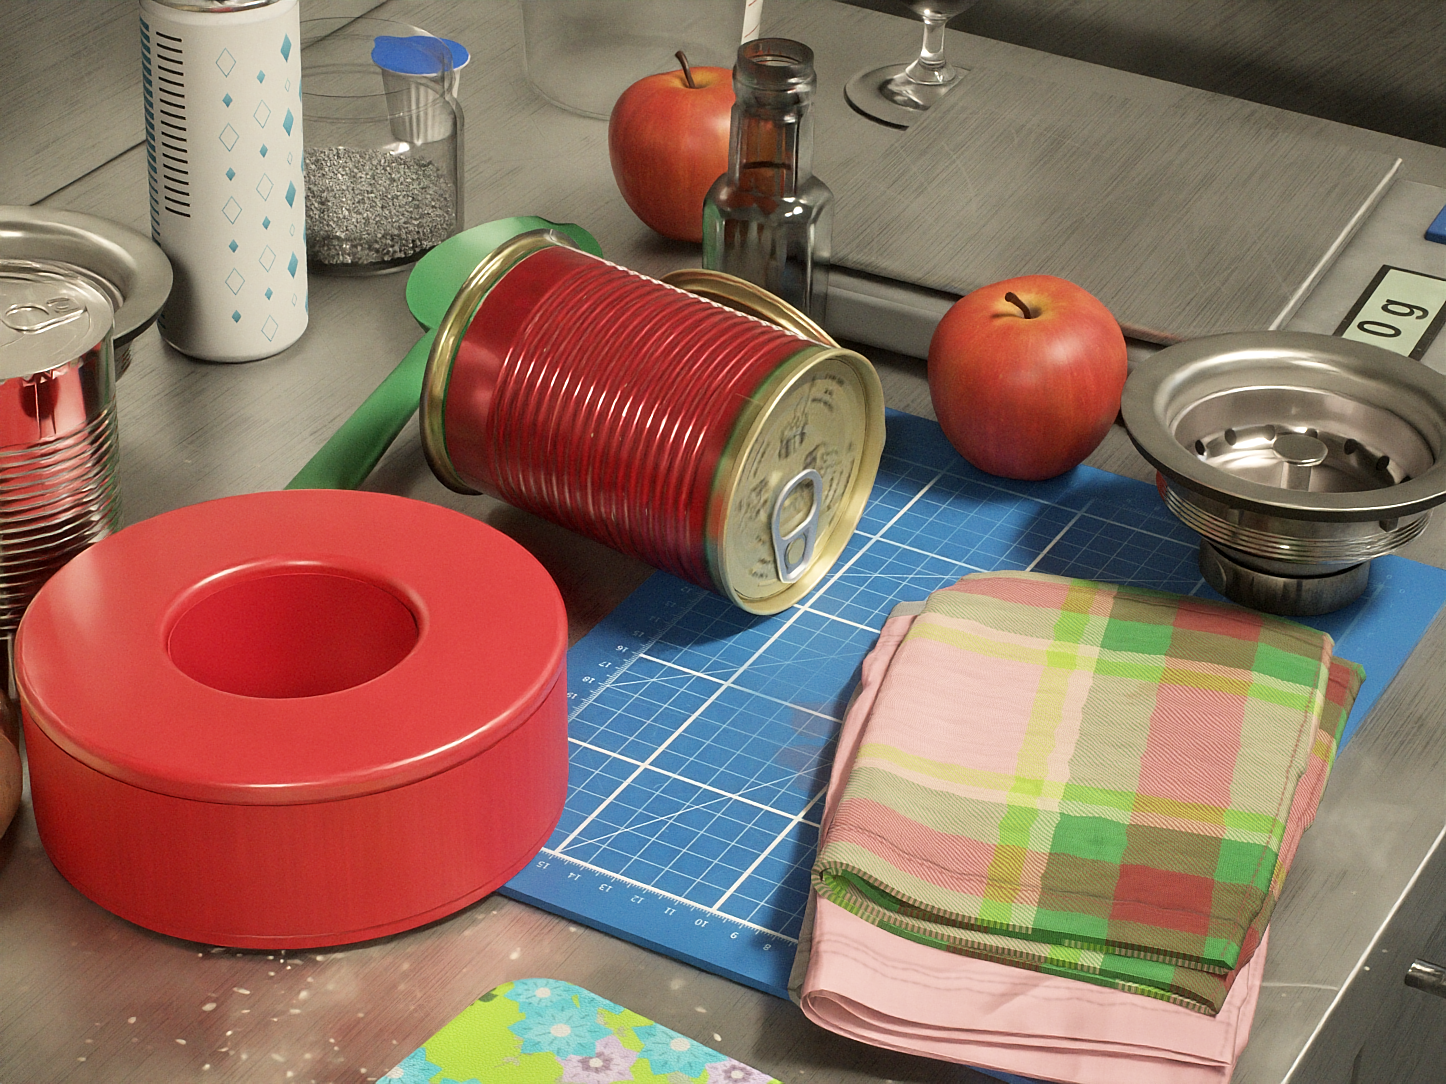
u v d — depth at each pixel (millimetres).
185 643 964
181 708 911
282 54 1144
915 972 891
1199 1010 886
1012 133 1291
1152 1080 870
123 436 1148
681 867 947
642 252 1280
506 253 1073
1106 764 963
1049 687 995
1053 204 1239
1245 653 1017
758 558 1046
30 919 923
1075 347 1098
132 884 912
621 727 1005
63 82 1289
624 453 1029
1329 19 1416
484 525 993
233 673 987
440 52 1351
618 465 1031
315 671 996
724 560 1019
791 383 1014
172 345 1196
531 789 934
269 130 1152
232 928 908
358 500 1005
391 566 973
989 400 1099
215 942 912
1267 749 973
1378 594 1084
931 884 908
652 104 1254
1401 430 1085
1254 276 1195
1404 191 1280
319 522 994
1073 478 1140
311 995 900
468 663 931
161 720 906
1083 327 1104
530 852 944
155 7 1131
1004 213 1231
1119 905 907
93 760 897
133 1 1314
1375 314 1188
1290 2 1421
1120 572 1090
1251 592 1070
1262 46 1436
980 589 1045
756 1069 881
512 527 1107
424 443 1075
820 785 983
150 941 917
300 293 1197
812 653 1043
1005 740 971
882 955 892
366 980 906
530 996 896
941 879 911
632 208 1278
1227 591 1076
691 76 1268
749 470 1022
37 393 960
